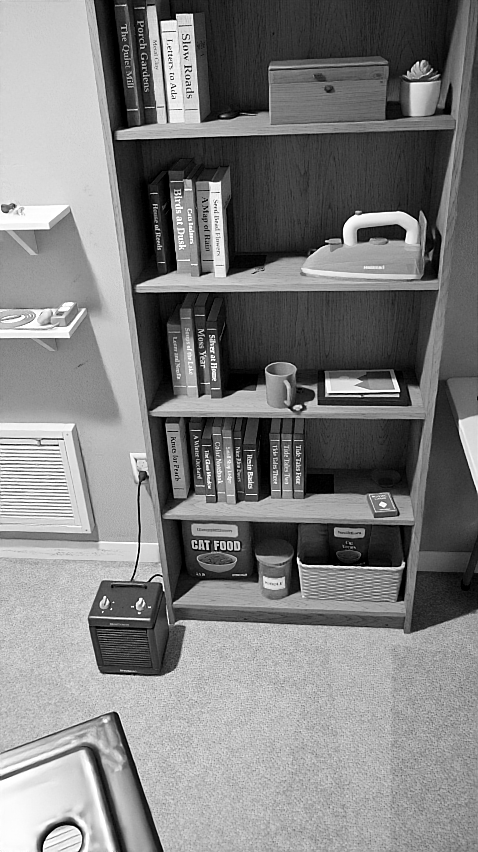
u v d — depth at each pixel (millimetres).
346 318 1948
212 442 1987
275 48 1626
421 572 2411
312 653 2135
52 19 1664
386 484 2114
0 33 1690
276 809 1730
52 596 2392
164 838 1682
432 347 1706
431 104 1478
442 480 2225
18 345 2123
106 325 2060
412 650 2128
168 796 1771
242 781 1796
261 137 1728
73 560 2543
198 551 2243
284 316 1963
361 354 2000
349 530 2233
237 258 1827
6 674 2119
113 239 1925
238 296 1946
